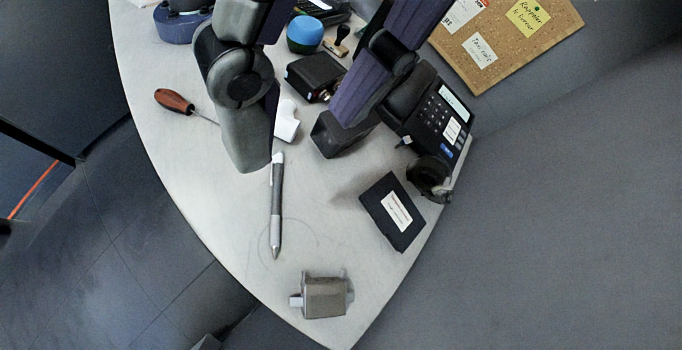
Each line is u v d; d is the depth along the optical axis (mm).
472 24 304
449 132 344
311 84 243
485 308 137
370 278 234
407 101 300
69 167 304
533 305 99
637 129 71
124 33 138
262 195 208
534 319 88
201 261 640
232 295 654
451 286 198
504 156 323
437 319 169
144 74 159
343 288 188
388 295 236
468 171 405
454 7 300
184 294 545
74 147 300
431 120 333
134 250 478
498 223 218
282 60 279
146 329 370
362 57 59
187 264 602
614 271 51
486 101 417
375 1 409
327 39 322
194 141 185
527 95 326
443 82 363
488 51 322
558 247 117
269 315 493
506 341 92
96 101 330
